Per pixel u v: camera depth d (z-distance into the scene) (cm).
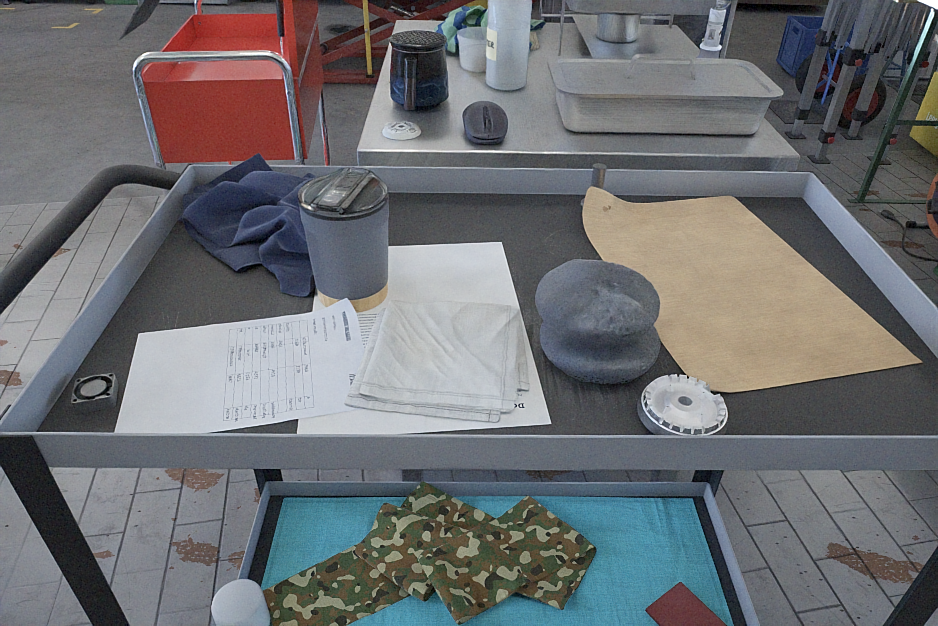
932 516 151.4
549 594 111.3
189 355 64.4
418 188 91.9
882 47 299.2
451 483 127.0
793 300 73.4
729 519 149.9
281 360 64.1
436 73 104.5
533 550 118.8
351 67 394.4
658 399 58.8
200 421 57.6
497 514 125.5
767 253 81.0
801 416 59.6
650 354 61.0
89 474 156.3
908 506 153.5
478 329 66.9
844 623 131.1
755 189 92.6
